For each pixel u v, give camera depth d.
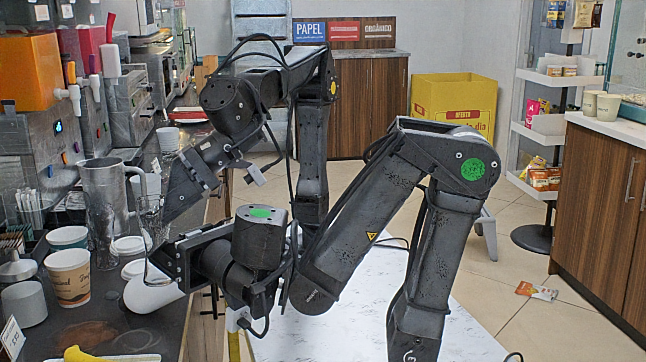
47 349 0.915
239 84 0.801
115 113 1.997
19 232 1.245
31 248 1.204
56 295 1.036
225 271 0.701
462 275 3.005
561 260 2.865
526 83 4.390
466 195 0.625
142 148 2.150
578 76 2.891
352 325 0.971
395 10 5.252
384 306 1.029
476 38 5.110
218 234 0.750
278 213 0.687
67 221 1.396
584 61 2.971
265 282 0.663
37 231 1.281
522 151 4.515
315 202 1.161
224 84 0.804
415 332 0.683
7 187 1.342
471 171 0.600
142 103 2.236
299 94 1.124
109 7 2.616
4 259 1.154
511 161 4.619
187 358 1.139
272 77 0.911
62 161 1.525
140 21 2.654
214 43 5.109
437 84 4.515
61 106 1.542
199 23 5.036
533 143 4.334
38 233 1.283
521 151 4.531
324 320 0.987
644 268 2.252
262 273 0.677
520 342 2.418
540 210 3.900
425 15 5.308
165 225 0.834
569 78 2.887
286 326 0.970
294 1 5.095
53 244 1.113
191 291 0.741
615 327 2.519
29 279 1.147
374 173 0.632
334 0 5.143
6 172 1.330
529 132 3.144
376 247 1.272
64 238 1.177
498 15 4.642
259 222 0.652
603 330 2.497
